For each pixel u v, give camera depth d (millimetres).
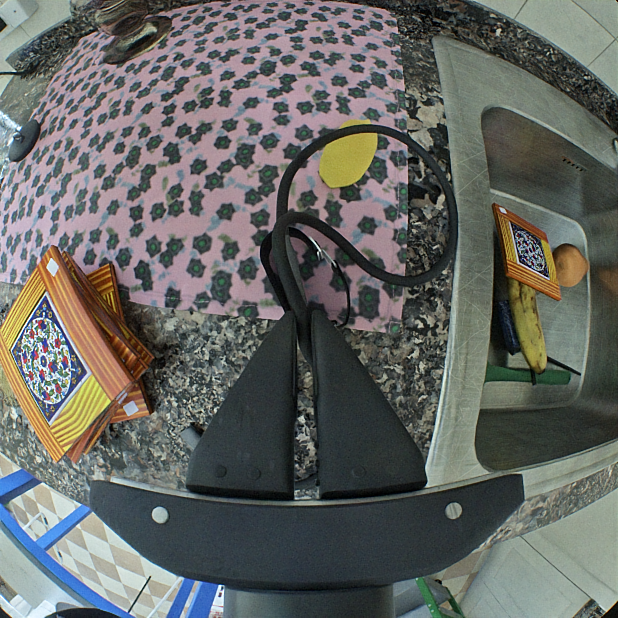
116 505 71
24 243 212
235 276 213
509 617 530
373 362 211
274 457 96
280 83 224
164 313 211
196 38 230
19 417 200
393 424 106
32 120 210
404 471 90
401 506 75
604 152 231
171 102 222
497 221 345
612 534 339
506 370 345
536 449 238
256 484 88
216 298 212
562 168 286
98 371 159
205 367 209
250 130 221
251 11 234
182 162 218
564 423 299
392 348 212
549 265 338
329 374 129
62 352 160
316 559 64
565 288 392
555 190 341
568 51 190
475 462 204
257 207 216
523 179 347
